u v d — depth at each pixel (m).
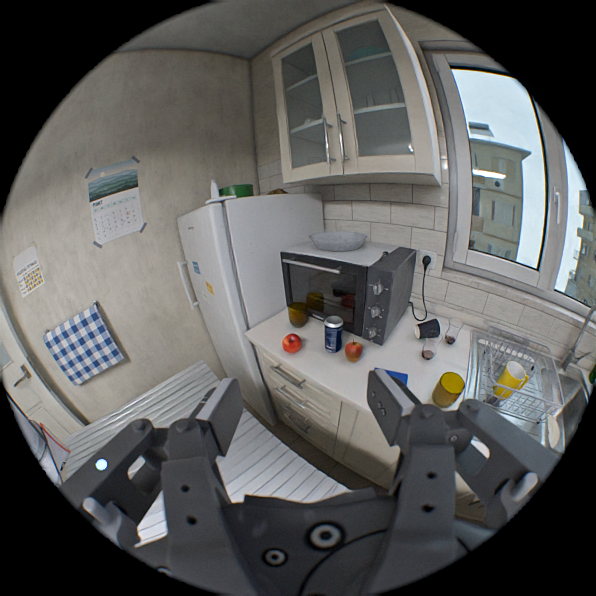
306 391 0.713
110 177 0.556
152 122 0.581
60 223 0.406
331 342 0.619
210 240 0.648
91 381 0.664
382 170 0.453
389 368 0.552
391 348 0.630
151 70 0.343
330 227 1.031
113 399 0.786
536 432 0.151
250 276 0.767
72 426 0.412
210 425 0.058
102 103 0.271
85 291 0.617
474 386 0.397
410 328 0.711
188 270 1.088
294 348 0.643
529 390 0.276
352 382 0.528
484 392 0.368
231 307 0.742
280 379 0.846
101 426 0.347
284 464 0.360
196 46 0.378
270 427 1.217
